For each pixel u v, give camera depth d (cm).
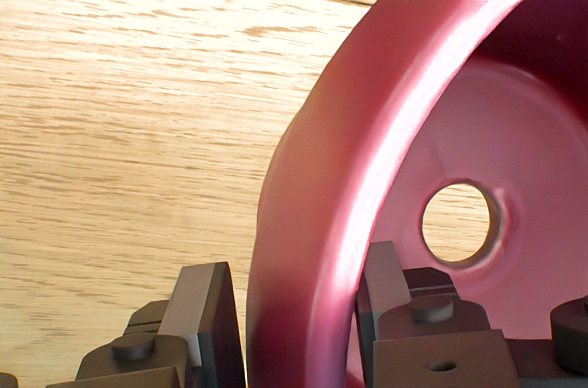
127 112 44.6
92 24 42.4
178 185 47.1
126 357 13.1
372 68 15.9
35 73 42.3
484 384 9.7
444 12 15.1
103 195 45.8
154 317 16.4
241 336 52.1
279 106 47.4
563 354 12.5
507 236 28.2
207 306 15.2
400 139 14.8
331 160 15.6
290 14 45.6
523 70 27.6
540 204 28.3
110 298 48.2
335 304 14.8
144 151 45.7
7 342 47.1
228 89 46.0
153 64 44.1
